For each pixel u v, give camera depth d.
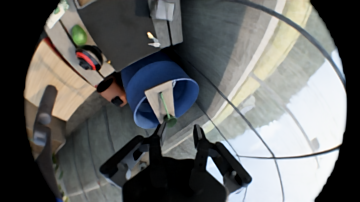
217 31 0.421
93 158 0.879
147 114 0.862
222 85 0.662
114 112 1.232
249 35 0.296
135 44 0.358
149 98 0.451
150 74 0.504
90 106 1.017
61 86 0.247
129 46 0.348
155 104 0.521
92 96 0.951
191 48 0.725
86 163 0.825
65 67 0.221
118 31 0.268
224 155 0.084
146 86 0.474
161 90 0.460
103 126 1.122
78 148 0.921
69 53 0.180
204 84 0.889
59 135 0.576
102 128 1.106
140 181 0.051
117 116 1.197
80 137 1.018
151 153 0.073
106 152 0.940
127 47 0.346
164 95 0.508
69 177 0.616
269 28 0.213
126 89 0.573
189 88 0.872
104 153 0.931
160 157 0.070
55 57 0.149
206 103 1.088
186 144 1.274
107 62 0.314
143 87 0.477
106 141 1.014
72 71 0.262
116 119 1.174
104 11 0.173
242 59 0.392
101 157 0.900
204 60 0.678
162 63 0.572
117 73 0.999
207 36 0.503
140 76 0.514
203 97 1.071
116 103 0.880
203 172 0.060
